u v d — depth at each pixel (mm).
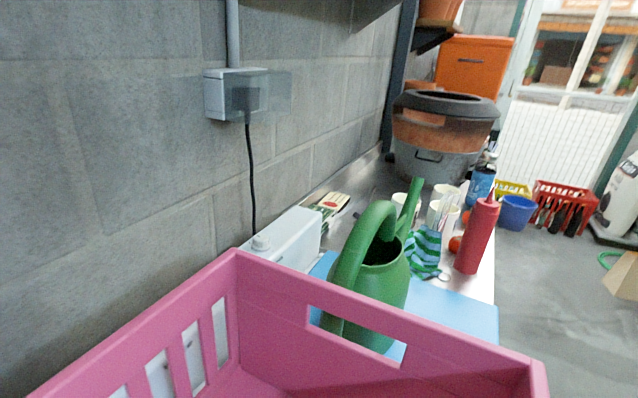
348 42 915
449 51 1783
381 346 459
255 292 358
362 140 1284
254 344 399
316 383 373
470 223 687
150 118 423
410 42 1311
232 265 348
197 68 469
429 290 619
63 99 328
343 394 359
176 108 456
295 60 696
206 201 565
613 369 1478
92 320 426
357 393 348
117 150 395
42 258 351
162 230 493
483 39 1693
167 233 504
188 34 440
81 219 378
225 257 339
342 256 369
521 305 1827
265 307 360
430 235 709
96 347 233
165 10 400
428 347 280
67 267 378
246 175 650
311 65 763
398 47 1321
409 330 283
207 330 349
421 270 707
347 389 352
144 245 470
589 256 2341
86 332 423
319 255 727
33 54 297
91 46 338
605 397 1350
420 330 277
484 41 1694
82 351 425
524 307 1814
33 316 358
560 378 1418
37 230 339
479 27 2641
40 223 340
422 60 1944
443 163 1075
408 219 585
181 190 506
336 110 969
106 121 373
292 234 607
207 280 316
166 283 531
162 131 445
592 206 2537
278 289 339
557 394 1349
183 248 545
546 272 2128
